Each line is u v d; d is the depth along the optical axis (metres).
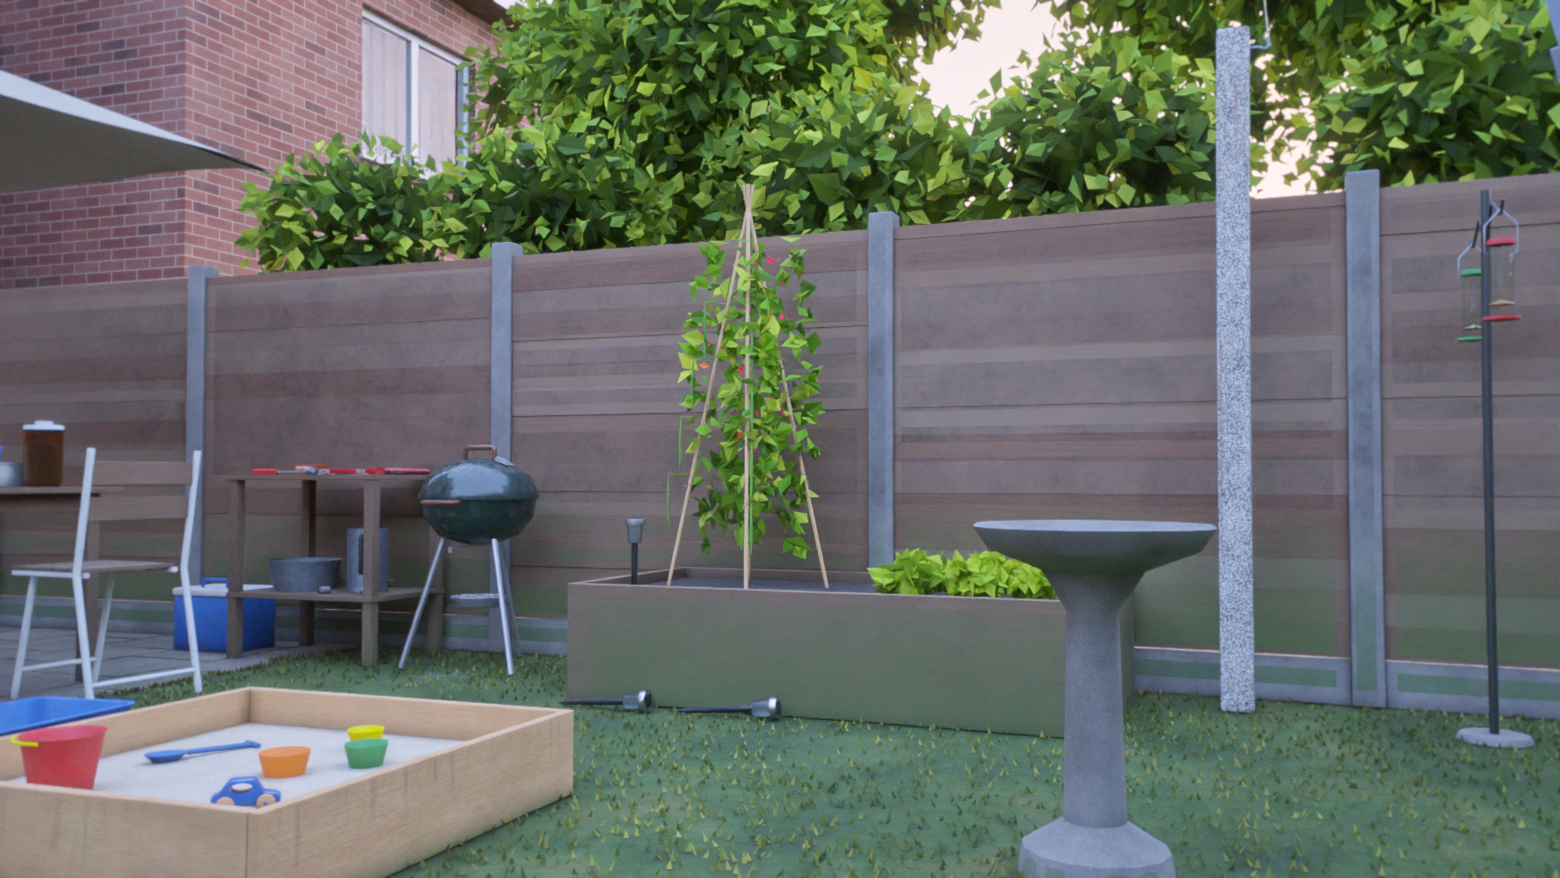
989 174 5.269
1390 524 4.252
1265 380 4.405
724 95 6.376
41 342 6.597
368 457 5.820
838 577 4.900
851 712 3.955
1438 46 4.843
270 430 6.034
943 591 4.500
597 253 5.405
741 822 2.794
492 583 5.531
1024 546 2.321
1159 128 5.492
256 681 4.788
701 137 6.769
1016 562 4.450
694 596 4.167
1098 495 4.603
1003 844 2.633
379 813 2.389
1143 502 4.545
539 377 5.497
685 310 5.241
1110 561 2.288
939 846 2.616
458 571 5.620
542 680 4.783
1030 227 4.722
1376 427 4.259
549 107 7.521
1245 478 4.141
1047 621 3.739
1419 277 4.243
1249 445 4.141
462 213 6.230
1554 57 0.983
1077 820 2.401
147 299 6.341
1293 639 4.350
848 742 3.649
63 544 6.497
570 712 3.027
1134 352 4.571
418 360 5.731
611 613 4.280
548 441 5.469
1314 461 4.342
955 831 2.728
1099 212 4.630
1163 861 2.347
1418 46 4.773
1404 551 4.235
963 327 4.805
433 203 6.700
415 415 5.729
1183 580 4.488
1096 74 5.066
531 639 5.477
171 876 2.176
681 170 7.022
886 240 4.910
